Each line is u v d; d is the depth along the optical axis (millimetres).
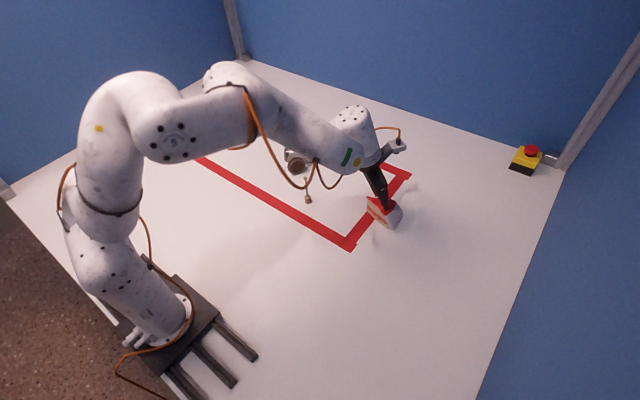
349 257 898
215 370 709
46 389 1386
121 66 1304
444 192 1031
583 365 323
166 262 923
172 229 1000
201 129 421
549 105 1001
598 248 445
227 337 754
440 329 757
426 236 927
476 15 970
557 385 353
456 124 1232
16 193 1149
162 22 1356
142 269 598
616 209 455
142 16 1287
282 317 798
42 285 1720
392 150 789
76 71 1191
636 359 251
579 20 837
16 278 1758
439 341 740
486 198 1005
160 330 719
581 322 377
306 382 702
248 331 781
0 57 1018
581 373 318
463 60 1072
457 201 1004
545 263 689
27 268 1796
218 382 712
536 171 1067
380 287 834
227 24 1602
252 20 1541
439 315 778
